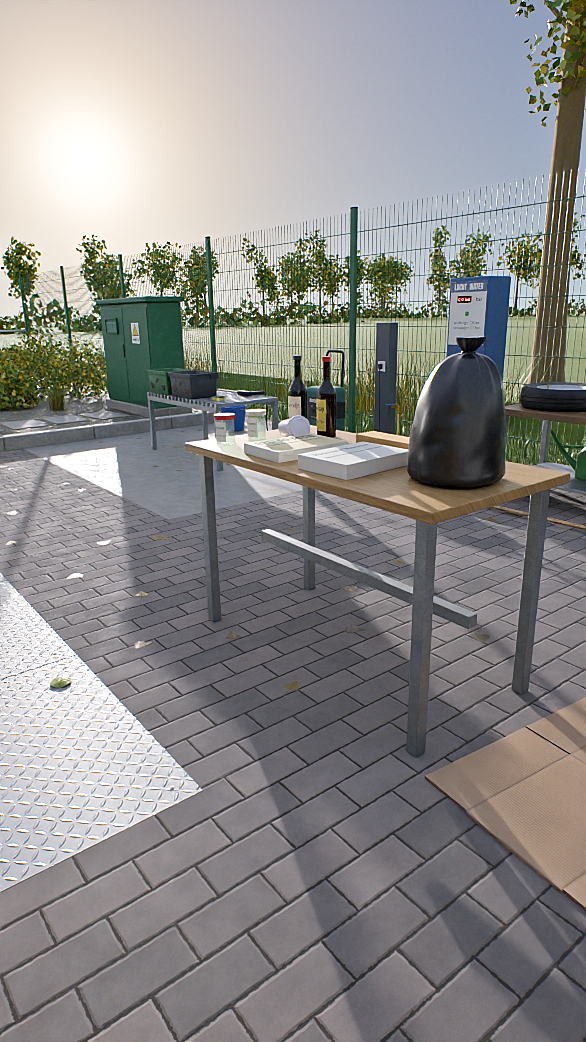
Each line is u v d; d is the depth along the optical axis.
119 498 4.468
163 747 1.877
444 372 1.706
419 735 1.791
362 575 2.217
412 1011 1.155
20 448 6.257
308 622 2.616
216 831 1.567
